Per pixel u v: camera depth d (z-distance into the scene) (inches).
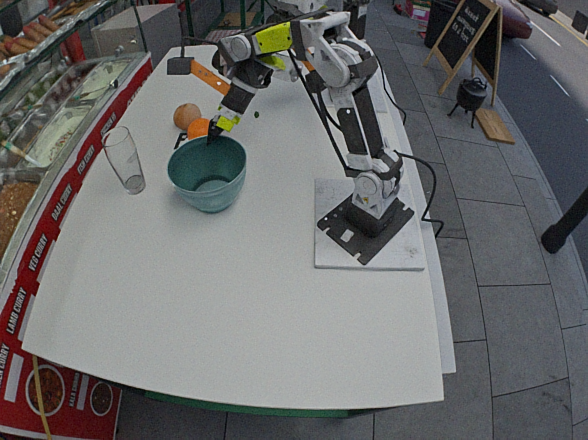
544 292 57.69
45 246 26.85
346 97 18.67
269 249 24.97
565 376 44.98
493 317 55.01
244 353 20.11
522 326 53.28
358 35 30.92
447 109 97.45
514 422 41.30
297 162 30.66
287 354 20.18
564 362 46.97
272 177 29.42
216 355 19.91
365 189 21.98
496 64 88.68
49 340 19.01
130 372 18.59
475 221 69.49
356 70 16.84
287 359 19.98
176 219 26.36
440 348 20.38
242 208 27.24
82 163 32.81
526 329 52.78
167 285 22.78
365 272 23.97
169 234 25.45
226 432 43.05
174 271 23.50
